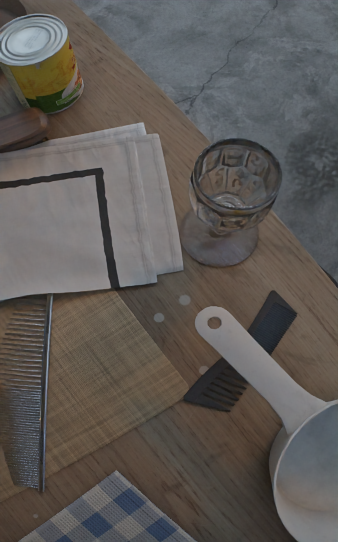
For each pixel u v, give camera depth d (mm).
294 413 358
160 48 1436
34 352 470
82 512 428
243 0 1486
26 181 509
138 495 429
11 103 540
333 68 1412
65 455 445
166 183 509
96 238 493
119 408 456
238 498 433
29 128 487
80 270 485
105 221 498
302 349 467
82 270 484
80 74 547
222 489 436
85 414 455
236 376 460
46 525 425
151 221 499
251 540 422
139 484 439
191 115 1374
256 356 366
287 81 1400
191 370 465
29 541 420
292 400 360
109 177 509
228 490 435
